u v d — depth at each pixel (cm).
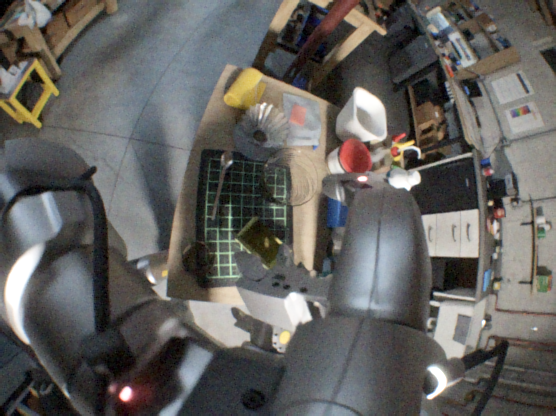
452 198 155.7
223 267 38.7
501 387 86.4
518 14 75.3
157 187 99.4
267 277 10.1
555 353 54.8
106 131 80.5
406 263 6.1
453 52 196.4
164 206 101.0
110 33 67.6
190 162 37.3
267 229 41.8
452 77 159.0
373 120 54.2
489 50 141.7
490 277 132.4
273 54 146.7
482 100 167.5
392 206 8.3
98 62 68.2
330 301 6.4
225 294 38.3
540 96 95.7
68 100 58.4
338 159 48.2
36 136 43.6
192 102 112.0
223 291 38.2
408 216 7.4
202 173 38.3
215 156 39.9
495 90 148.4
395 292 5.6
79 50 52.9
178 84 106.4
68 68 51.0
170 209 102.7
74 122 64.8
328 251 49.7
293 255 46.7
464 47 177.0
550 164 98.1
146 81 93.6
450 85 148.6
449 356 118.5
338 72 183.4
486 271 122.4
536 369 64.9
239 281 10.2
